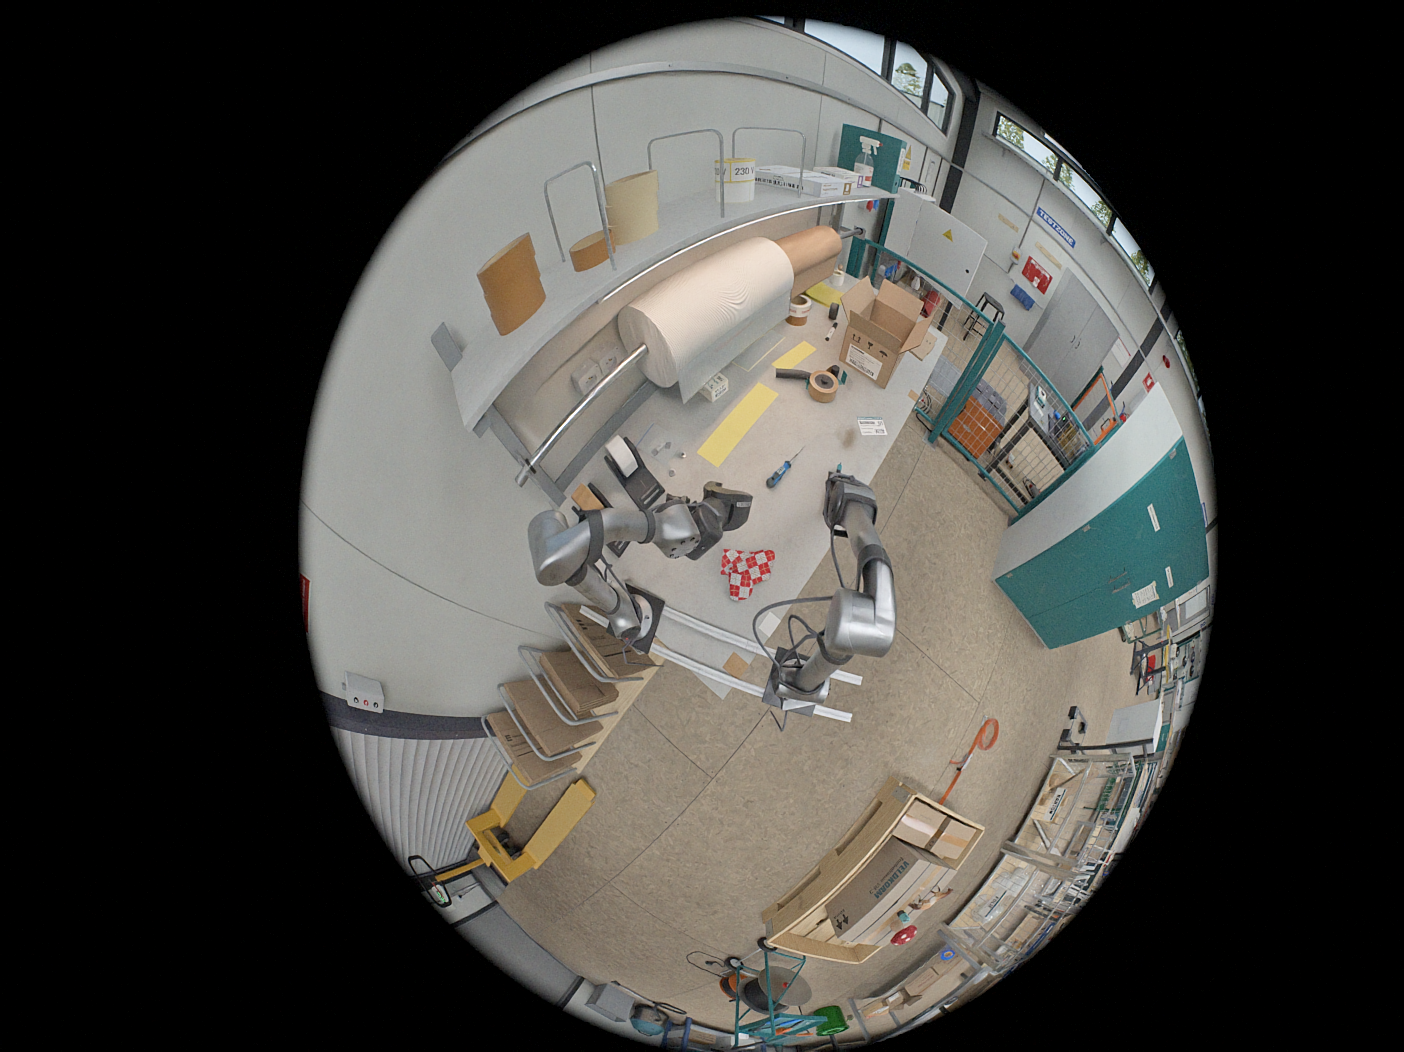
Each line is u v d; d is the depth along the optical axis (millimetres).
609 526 396
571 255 355
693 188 559
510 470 701
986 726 1464
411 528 398
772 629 822
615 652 1304
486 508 668
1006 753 1400
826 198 569
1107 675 1461
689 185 540
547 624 1235
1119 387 1407
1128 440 545
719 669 786
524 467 583
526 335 331
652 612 797
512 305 301
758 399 1048
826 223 1139
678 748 1477
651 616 785
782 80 241
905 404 1081
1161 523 345
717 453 976
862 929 688
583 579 449
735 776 1441
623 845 1220
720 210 477
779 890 1164
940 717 1536
